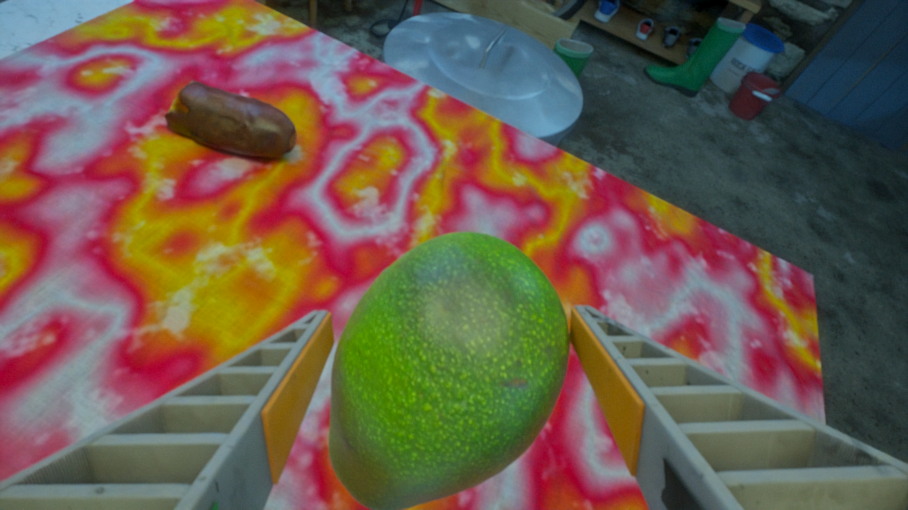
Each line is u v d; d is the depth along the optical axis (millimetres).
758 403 87
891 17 2354
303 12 2111
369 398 119
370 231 555
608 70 2459
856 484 66
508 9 2310
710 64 2358
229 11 736
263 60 687
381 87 715
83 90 575
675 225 692
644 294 599
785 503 67
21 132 520
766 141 2429
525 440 123
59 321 416
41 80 569
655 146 2155
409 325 115
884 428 1529
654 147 2148
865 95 2618
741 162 2253
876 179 2483
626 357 114
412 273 122
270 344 114
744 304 631
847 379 1614
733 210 2016
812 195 2237
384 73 737
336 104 669
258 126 535
